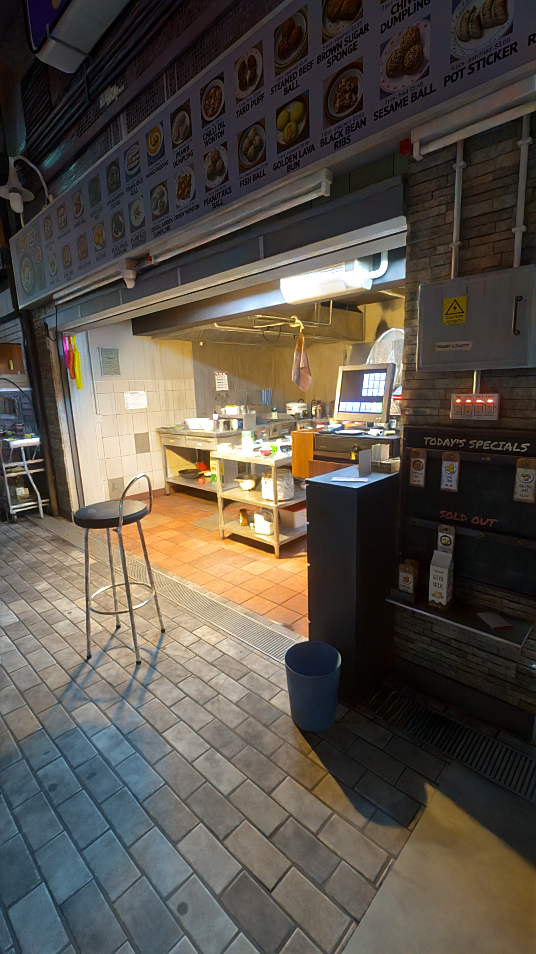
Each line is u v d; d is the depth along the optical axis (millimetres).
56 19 2529
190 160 2134
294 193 1779
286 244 1936
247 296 3597
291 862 1226
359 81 1475
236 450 3717
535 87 1161
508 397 1451
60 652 2269
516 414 1448
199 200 2142
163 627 2422
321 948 1028
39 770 1556
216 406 5950
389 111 1425
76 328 4041
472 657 1710
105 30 2606
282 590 2880
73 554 3644
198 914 1105
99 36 2645
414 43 1332
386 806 1380
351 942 1035
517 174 1314
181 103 2104
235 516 4555
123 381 4960
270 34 1684
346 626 1731
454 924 1061
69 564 3437
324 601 1790
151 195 2404
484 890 1131
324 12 1514
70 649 2294
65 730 1740
